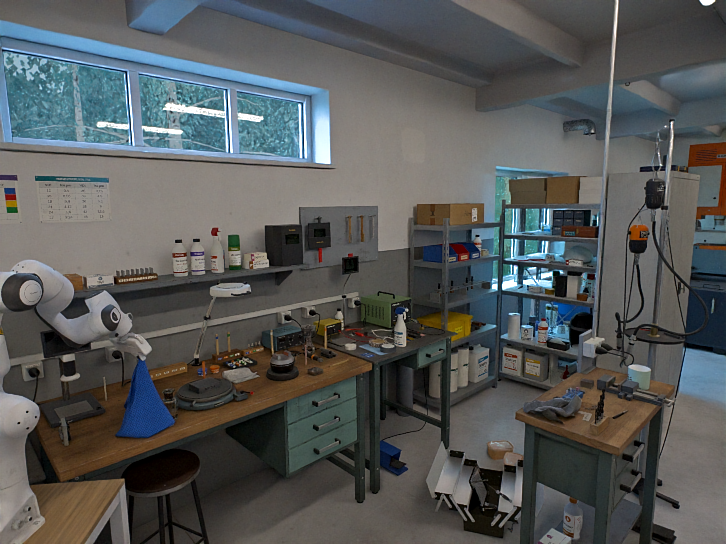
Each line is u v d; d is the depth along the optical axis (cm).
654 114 582.7
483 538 236.8
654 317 256.4
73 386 219.0
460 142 416.9
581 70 357.3
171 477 198.5
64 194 208.6
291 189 294.4
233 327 275.2
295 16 264.2
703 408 381.9
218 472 277.8
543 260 413.5
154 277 225.5
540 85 381.7
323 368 247.3
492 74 408.9
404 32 314.0
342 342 290.5
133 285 212.5
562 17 297.6
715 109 538.1
